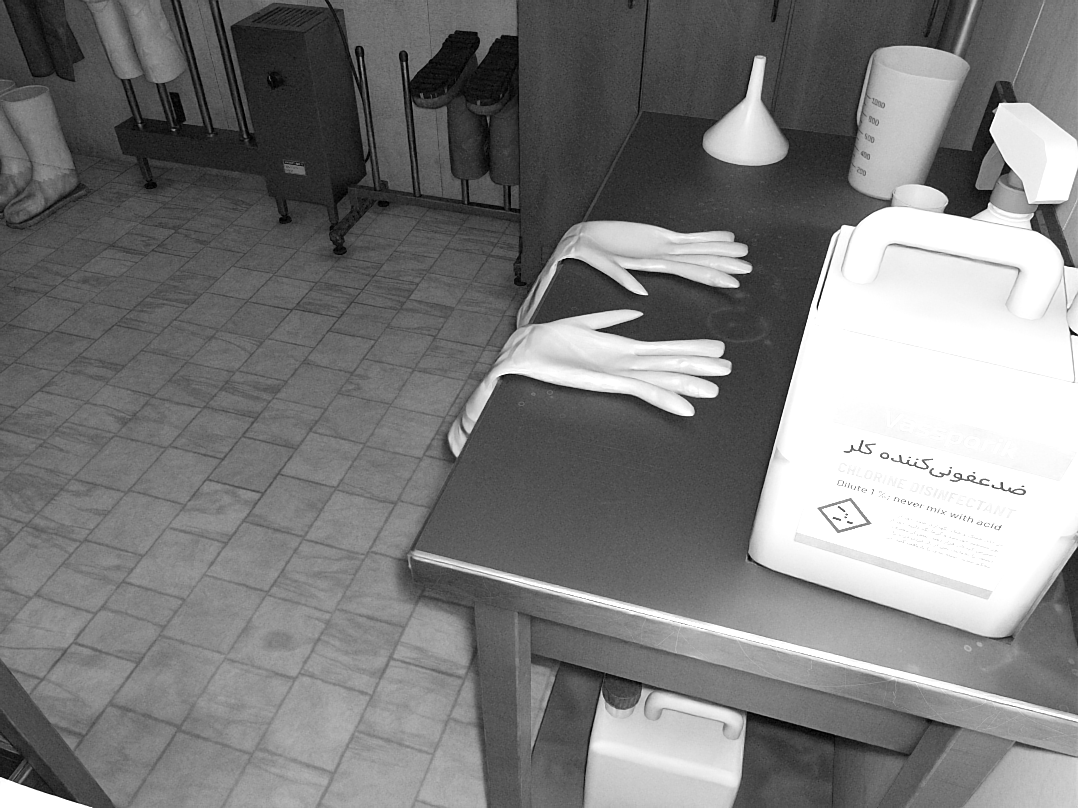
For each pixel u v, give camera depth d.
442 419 2.076
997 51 1.224
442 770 1.413
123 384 2.173
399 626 1.626
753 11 1.737
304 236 2.744
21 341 2.310
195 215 2.848
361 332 2.347
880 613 0.597
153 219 2.826
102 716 1.482
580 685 1.293
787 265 0.946
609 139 2.010
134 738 1.452
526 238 2.260
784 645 0.577
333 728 1.468
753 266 0.945
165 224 2.801
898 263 0.529
